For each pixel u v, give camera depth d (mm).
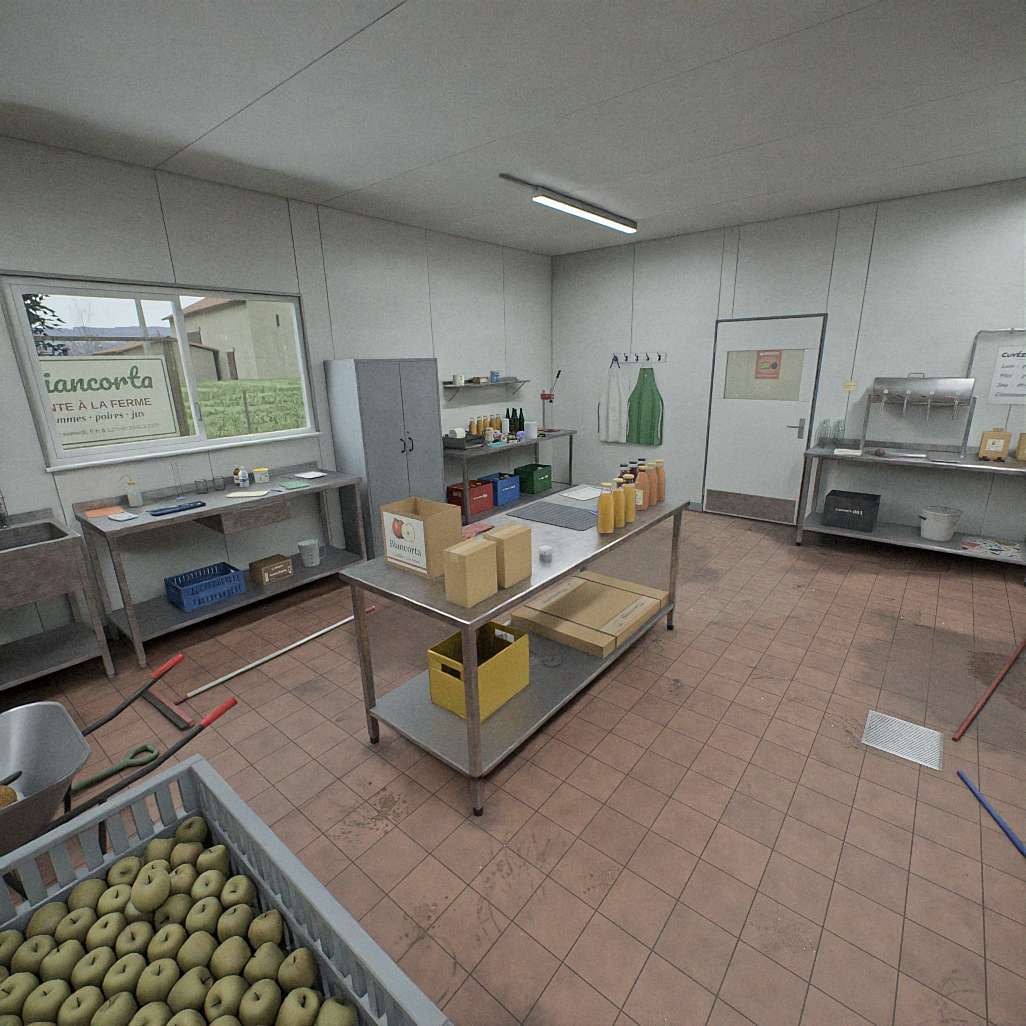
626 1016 1478
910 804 2143
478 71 2334
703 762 2389
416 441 4847
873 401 4672
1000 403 4350
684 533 5447
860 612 3719
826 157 3474
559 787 2270
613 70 2352
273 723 2718
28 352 3093
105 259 3270
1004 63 2373
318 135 2950
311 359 4410
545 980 1568
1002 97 2697
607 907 1771
